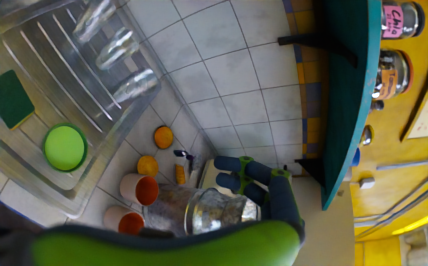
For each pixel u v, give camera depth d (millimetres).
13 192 144
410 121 374
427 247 1148
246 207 438
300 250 604
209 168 737
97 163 328
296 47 379
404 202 847
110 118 376
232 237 50
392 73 193
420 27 113
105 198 336
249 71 483
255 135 700
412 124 366
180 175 572
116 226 282
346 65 258
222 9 351
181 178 574
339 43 251
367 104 223
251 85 520
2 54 119
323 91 464
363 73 192
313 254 562
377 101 314
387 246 2093
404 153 501
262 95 539
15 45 139
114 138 379
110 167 363
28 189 171
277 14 326
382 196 851
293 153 725
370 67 174
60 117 253
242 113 624
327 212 663
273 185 113
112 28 354
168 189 456
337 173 422
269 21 347
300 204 761
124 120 411
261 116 611
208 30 408
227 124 691
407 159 517
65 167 239
